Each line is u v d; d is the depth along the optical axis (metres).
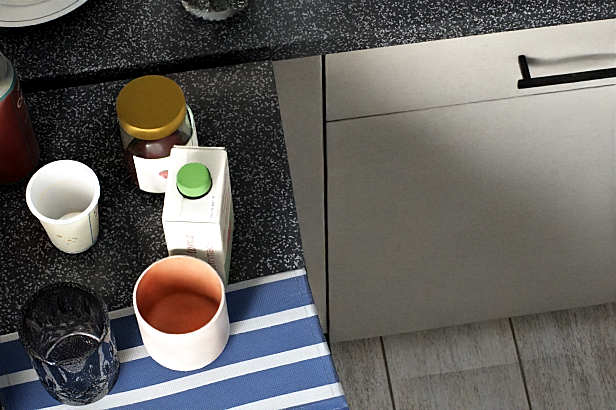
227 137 1.518
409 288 2.144
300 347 1.400
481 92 1.744
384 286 2.127
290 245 1.457
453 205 1.959
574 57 1.709
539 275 2.169
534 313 2.276
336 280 2.091
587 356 2.376
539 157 1.887
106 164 1.506
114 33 1.585
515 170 1.906
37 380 1.389
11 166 1.458
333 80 1.681
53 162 1.417
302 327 1.410
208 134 1.520
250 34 1.580
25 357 1.400
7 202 1.487
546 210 2.007
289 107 1.714
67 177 1.432
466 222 2.003
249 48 1.573
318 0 1.600
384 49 1.645
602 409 2.331
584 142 1.872
